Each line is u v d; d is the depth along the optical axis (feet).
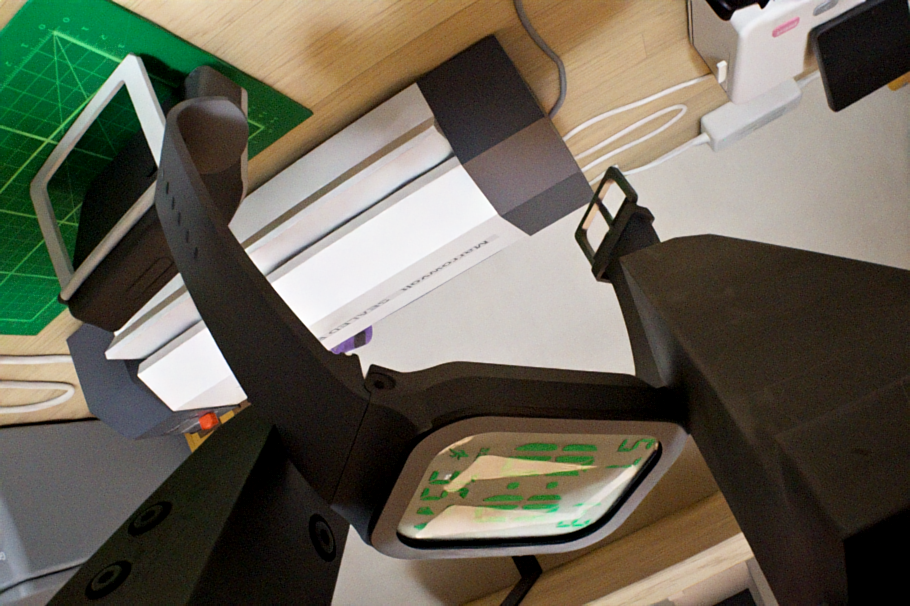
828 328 0.227
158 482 2.185
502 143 1.148
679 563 1.703
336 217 1.259
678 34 1.489
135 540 0.297
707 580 2.042
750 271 0.298
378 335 2.694
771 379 0.216
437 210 1.235
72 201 0.983
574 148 1.919
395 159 1.152
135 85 0.758
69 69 0.726
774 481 0.172
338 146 1.234
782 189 2.277
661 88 1.772
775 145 2.289
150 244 0.767
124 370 1.365
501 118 1.147
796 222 2.258
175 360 1.369
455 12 1.054
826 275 0.263
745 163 2.320
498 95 1.151
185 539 0.279
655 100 1.839
